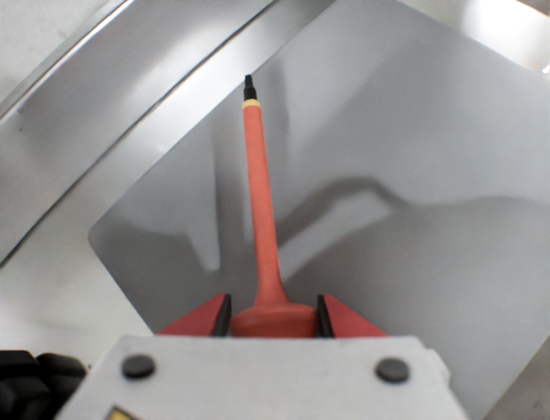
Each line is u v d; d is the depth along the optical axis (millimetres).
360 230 159
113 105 190
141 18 170
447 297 142
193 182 185
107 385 59
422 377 62
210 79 209
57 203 202
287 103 190
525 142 157
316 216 166
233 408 55
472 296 140
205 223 176
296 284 157
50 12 152
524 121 161
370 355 69
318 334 148
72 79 165
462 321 138
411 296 145
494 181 154
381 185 165
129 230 183
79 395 56
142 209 186
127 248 180
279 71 199
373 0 205
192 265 169
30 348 173
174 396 57
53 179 190
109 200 194
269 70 201
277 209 171
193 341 74
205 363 67
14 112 153
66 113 173
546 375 125
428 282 146
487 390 127
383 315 145
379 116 177
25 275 189
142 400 56
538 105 162
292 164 177
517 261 141
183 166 190
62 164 189
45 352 170
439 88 176
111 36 165
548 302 133
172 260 172
